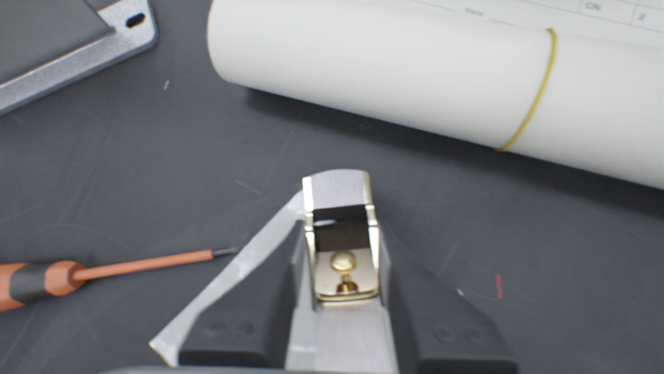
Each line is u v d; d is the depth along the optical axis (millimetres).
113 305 181
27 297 175
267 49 145
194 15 216
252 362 74
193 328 79
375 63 131
